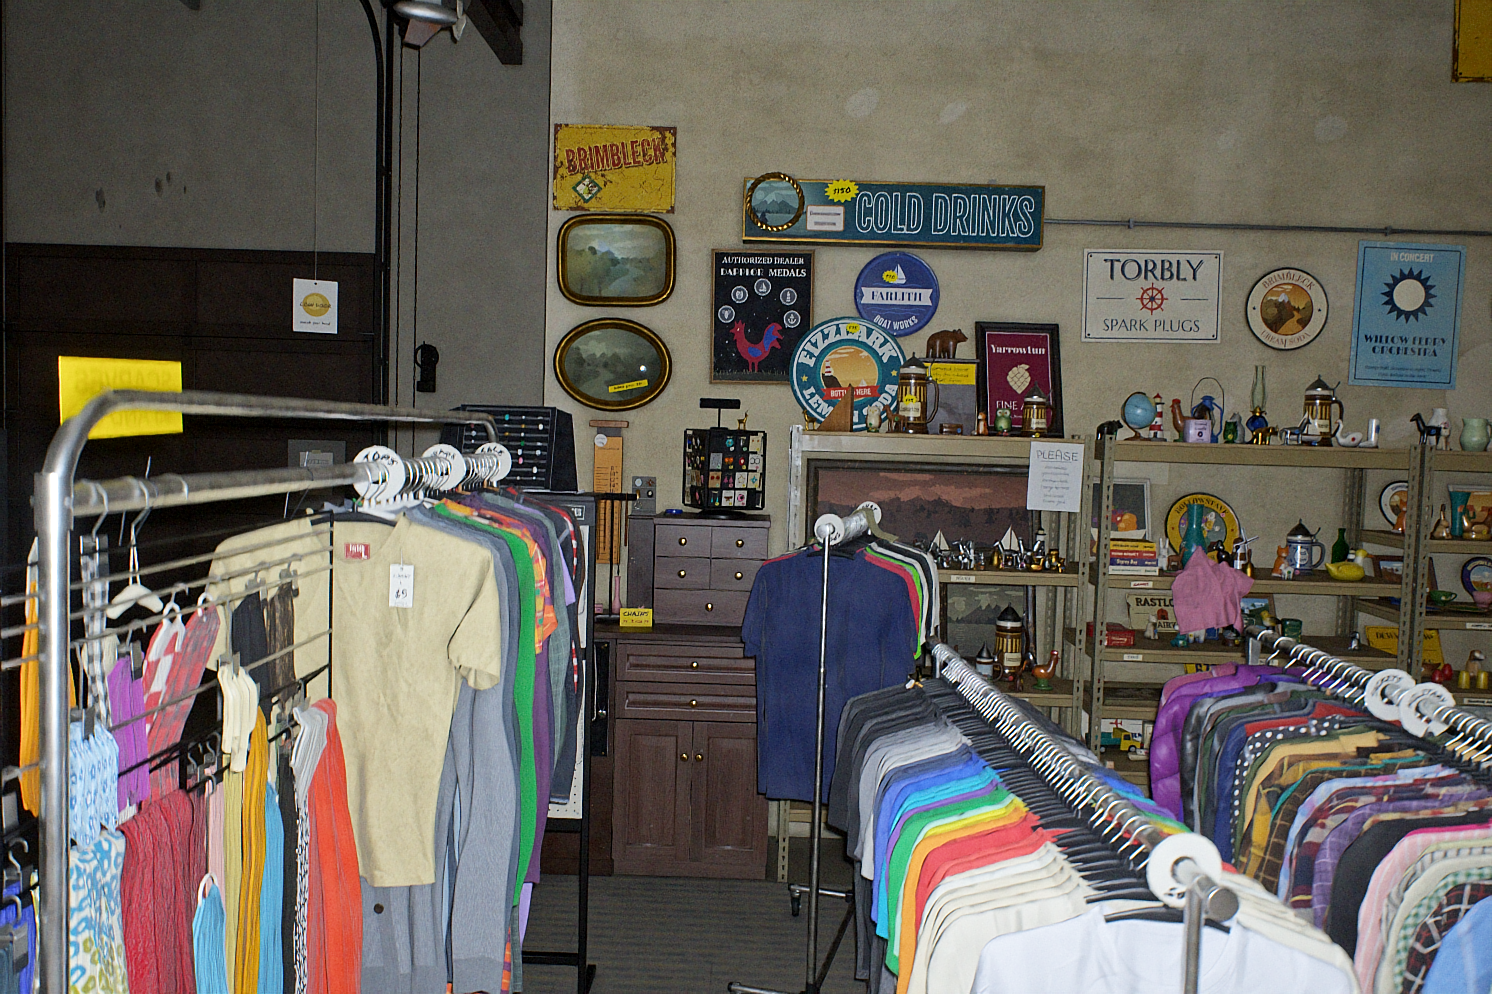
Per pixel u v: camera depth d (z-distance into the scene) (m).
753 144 4.612
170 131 7.025
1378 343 4.614
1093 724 4.217
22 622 7.153
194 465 7.069
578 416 4.683
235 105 7.010
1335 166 4.582
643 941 3.741
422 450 7.110
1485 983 1.355
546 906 3.991
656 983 3.459
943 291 4.633
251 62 6.995
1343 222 4.594
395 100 6.994
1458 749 1.865
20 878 1.092
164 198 7.048
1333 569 4.261
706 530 4.317
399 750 1.765
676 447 4.684
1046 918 1.394
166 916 1.231
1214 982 1.307
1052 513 4.633
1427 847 1.506
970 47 4.578
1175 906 1.386
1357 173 4.582
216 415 7.049
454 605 1.755
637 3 4.588
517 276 7.042
